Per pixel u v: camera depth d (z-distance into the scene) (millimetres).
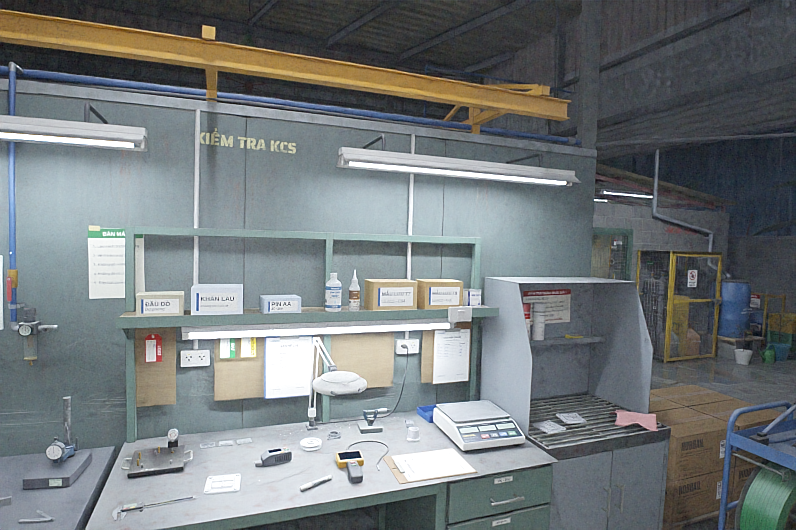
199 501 1561
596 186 8596
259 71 1597
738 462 2823
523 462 1922
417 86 1830
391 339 2397
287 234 2160
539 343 2586
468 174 2194
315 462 1870
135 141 1639
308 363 2220
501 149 2606
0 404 1848
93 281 1939
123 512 1470
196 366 2109
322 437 2109
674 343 7189
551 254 2772
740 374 6509
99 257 1942
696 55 4474
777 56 3794
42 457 1811
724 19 4697
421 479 1756
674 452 2627
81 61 6888
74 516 1443
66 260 1903
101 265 1946
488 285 2541
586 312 2846
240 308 1944
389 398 2456
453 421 2090
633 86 5183
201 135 2057
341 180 2295
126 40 1468
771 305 9056
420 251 2468
